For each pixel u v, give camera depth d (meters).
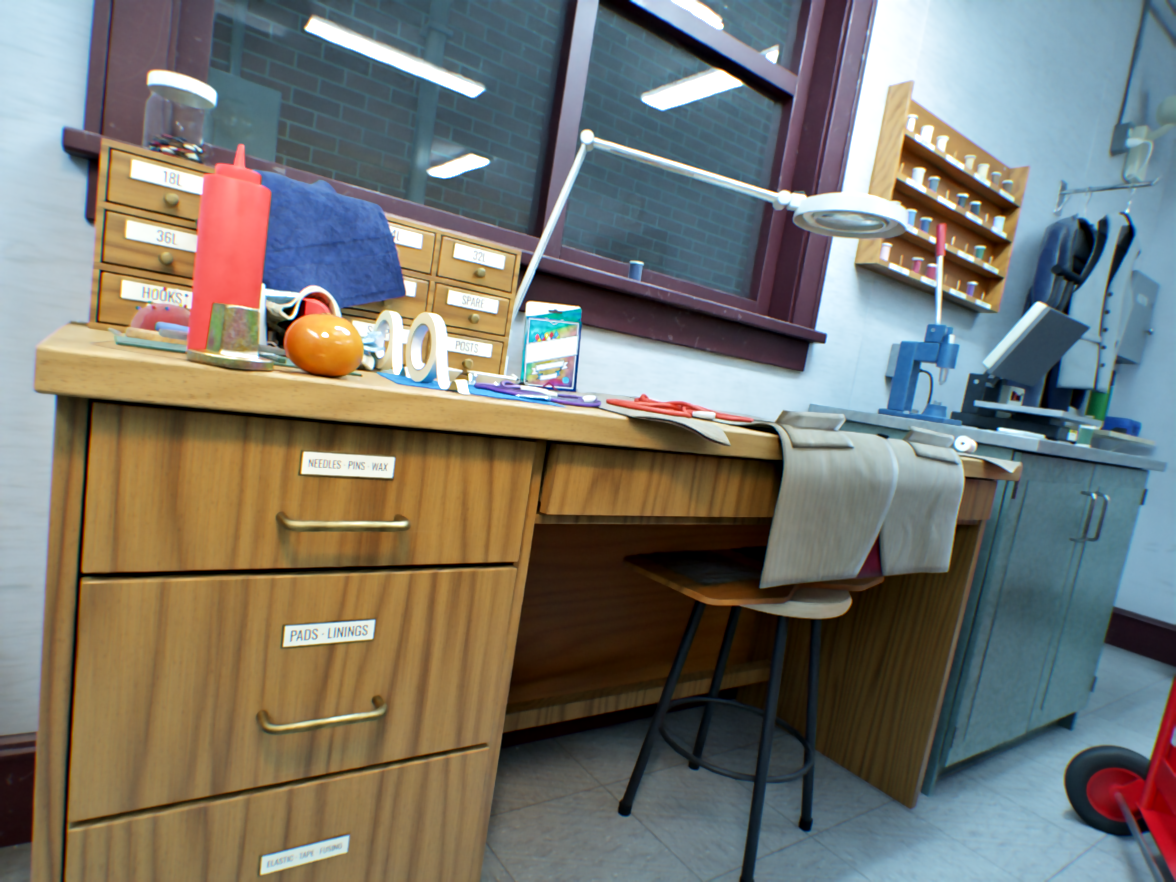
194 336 0.602
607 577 1.578
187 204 0.842
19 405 0.946
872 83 1.827
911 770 1.533
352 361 0.629
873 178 1.887
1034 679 1.784
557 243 1.459
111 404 0.532
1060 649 1.844
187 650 0.597
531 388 0.934
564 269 1.349
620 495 0.844
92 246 0.959
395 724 0.727
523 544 0.796
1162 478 3.045
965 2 1.994
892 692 1.582
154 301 0.840
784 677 1.827
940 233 1.756
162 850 0.615
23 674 1.005
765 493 1.000
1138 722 2.251
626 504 0.853
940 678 1.496
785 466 0.935
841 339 1.955
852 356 2.000
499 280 1.099
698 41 1.571
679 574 1.178
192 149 0.878
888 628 1.600
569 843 1.245
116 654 0.566
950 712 1.568
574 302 1.412
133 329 0.741
